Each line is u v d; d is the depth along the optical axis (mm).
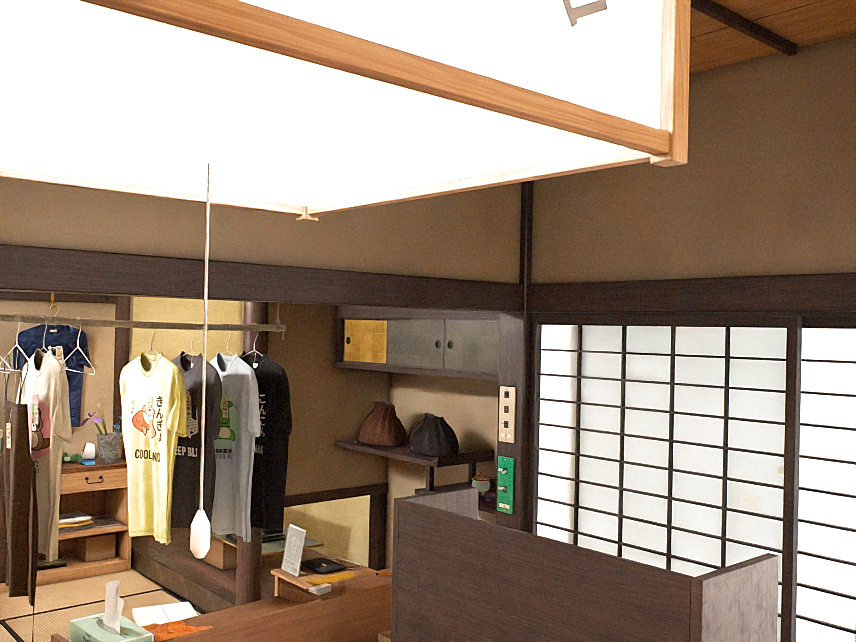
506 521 3008
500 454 3037
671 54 540
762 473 2342
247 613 2426
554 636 1428
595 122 489
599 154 586
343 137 555
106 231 2017
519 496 2962
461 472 4595
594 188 2772
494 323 3863
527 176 637
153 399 3161
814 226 2218
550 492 2927
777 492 2308
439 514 1657
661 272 2571
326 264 2438
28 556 2784
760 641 1334
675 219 2538
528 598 1474
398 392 5027
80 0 306
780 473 2303
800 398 2268
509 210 2945
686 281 2473
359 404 4942
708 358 2475
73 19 350
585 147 569
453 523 1625
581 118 481
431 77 405
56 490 2782
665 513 2576
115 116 512
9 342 5478
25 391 3069
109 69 418
